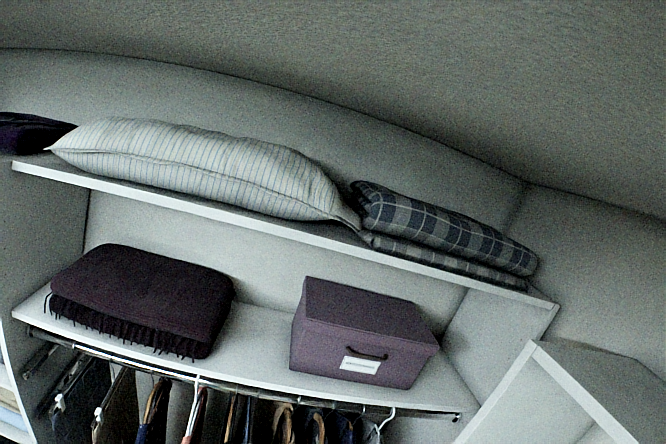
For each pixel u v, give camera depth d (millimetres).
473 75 316
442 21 215
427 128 756
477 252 703
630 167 371
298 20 289
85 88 650
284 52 432
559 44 180
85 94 658
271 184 562
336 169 901
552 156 532
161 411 819
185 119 764
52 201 593
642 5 96
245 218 551
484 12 179
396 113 697
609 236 685
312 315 729
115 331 603
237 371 694
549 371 396
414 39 271
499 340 903
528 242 954
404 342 774
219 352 730
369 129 871
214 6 273
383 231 655
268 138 832
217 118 782
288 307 1042
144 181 512
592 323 673
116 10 285
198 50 505
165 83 709
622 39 135
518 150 607
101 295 589
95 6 262
